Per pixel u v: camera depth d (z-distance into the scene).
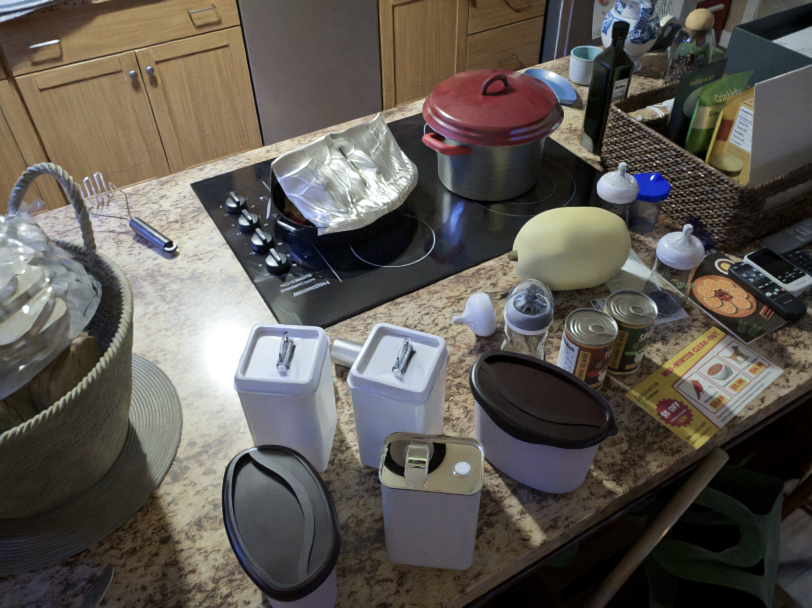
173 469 0.932
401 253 1.249
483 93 1.284
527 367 0.884
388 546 0.808
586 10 3.285
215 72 2.697
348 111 3.122
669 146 1.257
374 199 1.242
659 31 1.870
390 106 3.219
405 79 3.180
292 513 0.740
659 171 1.309
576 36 3.353
